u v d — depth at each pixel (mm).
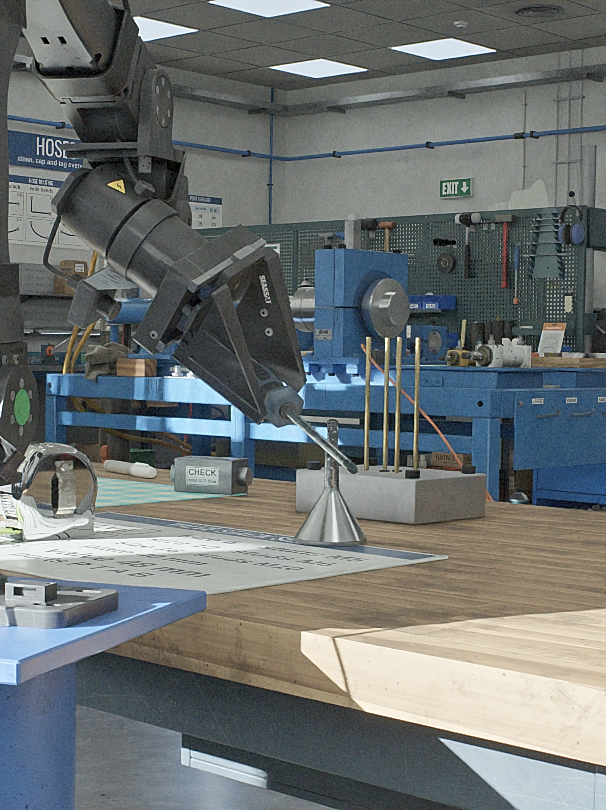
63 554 1203
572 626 933
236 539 1317
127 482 1868
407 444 4351
